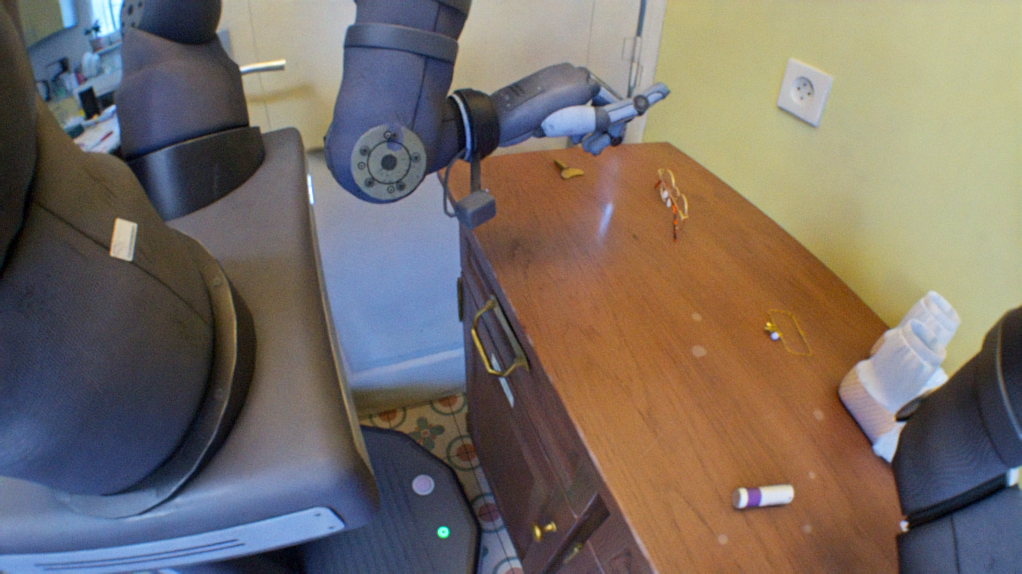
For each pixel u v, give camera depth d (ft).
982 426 0.268
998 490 0.270
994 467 0.239
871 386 0.923
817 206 1.603
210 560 0.519
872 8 1.026
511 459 2.148
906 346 0.806
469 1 0.757
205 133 0.983
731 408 1.045
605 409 1.051
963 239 0.933
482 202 0.965
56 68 6.498
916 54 0.927
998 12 0.533
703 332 1.265
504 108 1.105
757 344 1.227
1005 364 0.252
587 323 1.283
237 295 0.640
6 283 0.213
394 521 2.538
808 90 1.469
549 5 2.165
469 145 1.090
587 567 1.311
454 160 1.065
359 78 0.729
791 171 1.702
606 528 1.091
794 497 0.822
